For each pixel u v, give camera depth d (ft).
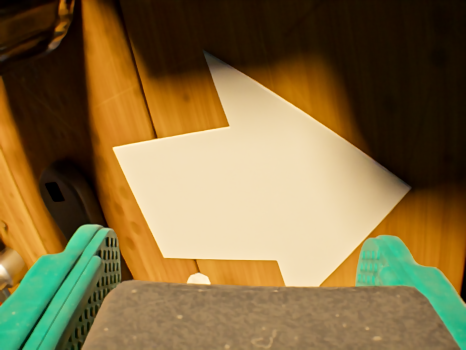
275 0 0.474
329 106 0.516
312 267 0.656
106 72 0.638
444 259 0.550
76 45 0.636
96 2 0.578
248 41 0.517
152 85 0.613
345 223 0.589
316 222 0.609
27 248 1.057
